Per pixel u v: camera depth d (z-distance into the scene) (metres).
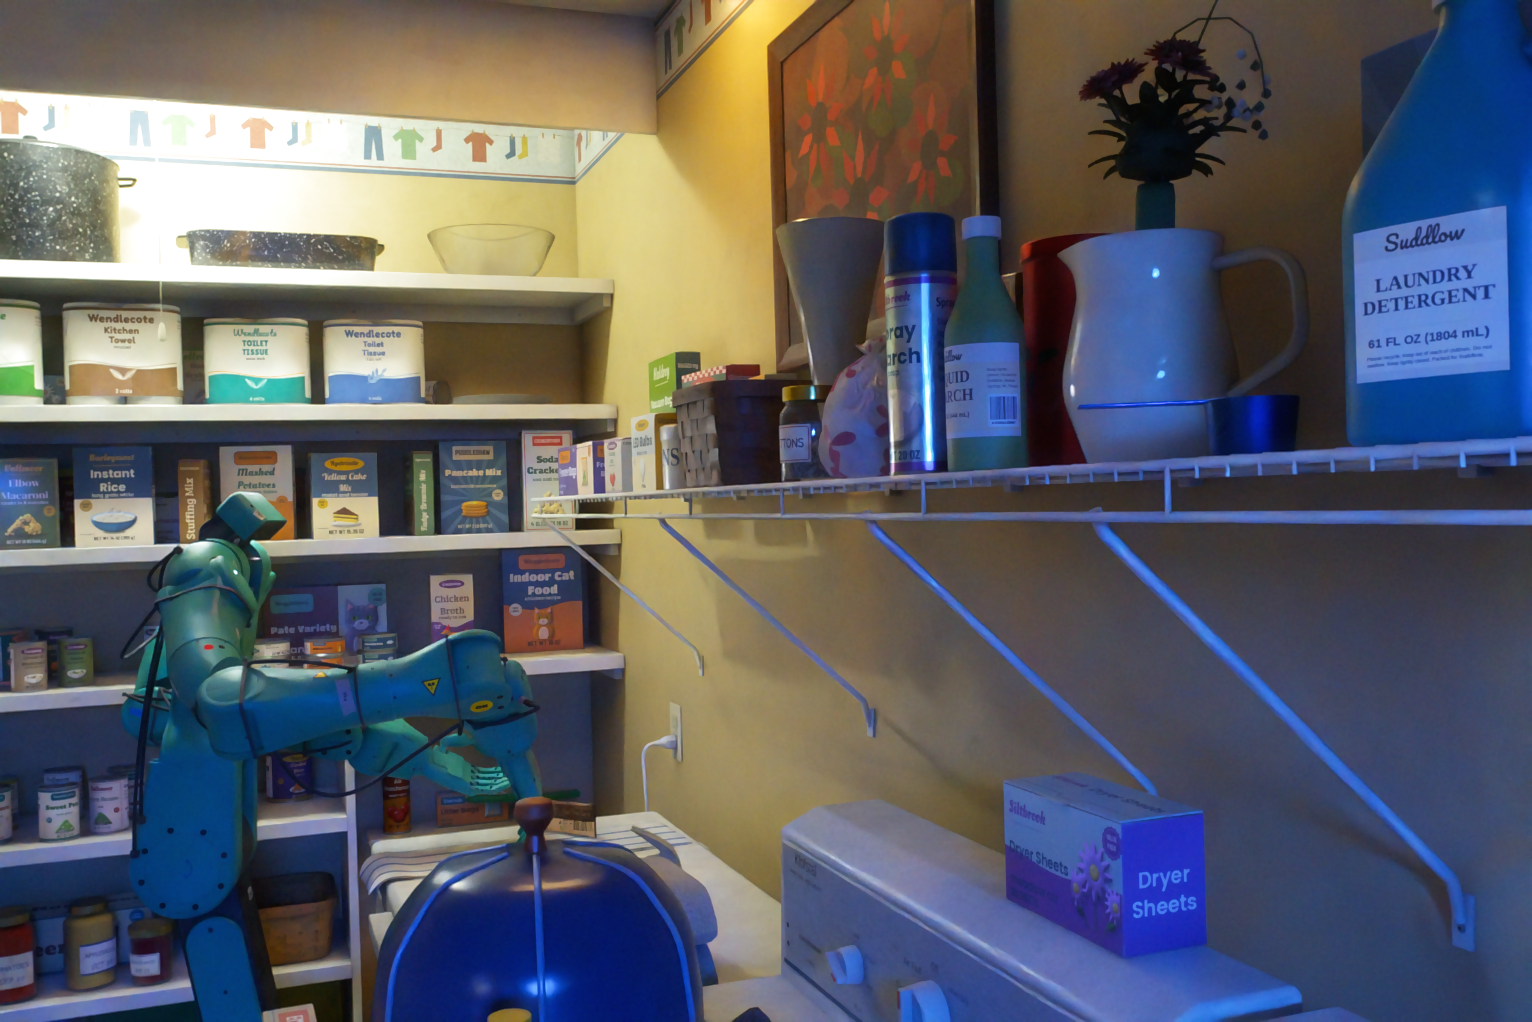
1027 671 1.238
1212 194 1.201
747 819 2.407
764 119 2.224
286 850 3.262
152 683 2.024
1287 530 1.127
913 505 1.764
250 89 2.524
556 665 3.118
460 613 3.111
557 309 3.466
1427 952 1.004
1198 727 1.241
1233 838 1.201
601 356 3.301
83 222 2.832
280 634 3.114
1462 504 0.963
